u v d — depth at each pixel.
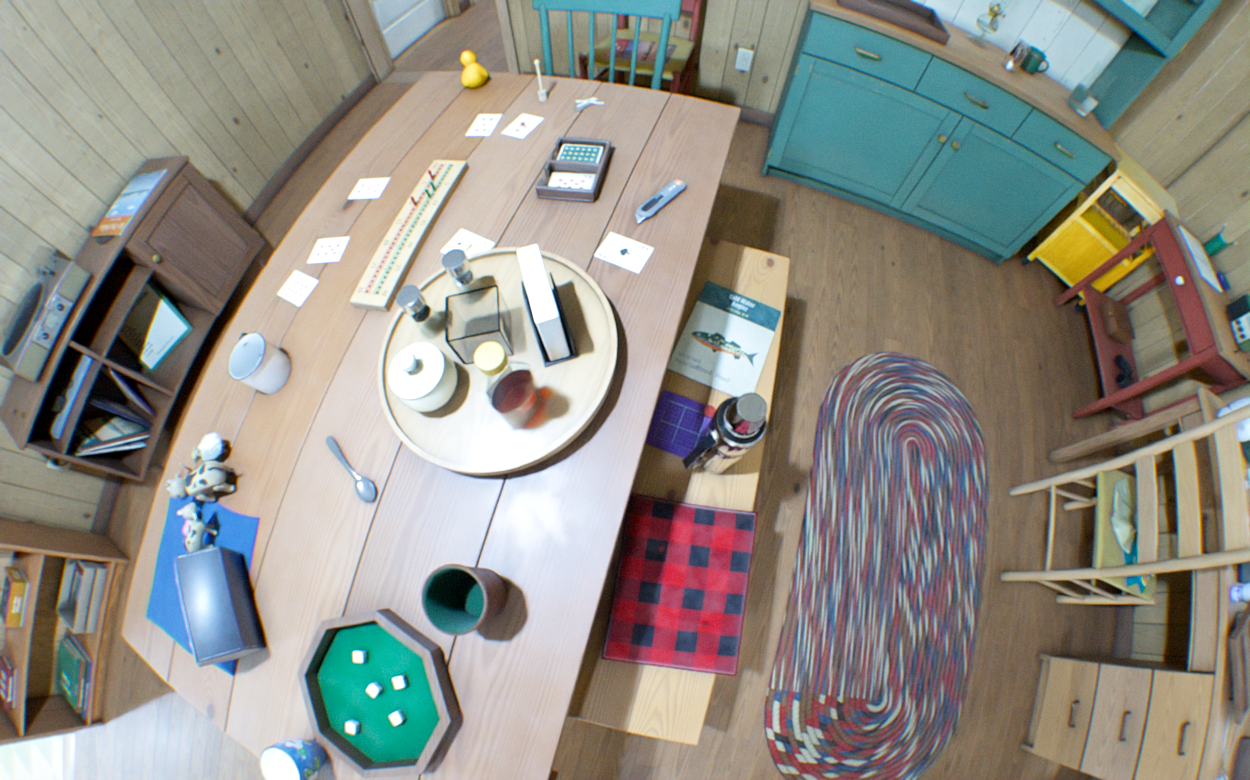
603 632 0.798
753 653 1.194
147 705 0.876
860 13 1.032
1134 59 0.791
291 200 1.712
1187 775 0.433
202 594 0.406
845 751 1.083
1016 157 1.239
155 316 1.131
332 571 0.527
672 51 1.491
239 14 1.014
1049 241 1.630
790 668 1.176
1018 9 0.959
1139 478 0.820
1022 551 1.325
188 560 0.412
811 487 1.369
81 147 0.646
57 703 0.637
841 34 1.103
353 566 0.533
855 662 1.184
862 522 1.337
